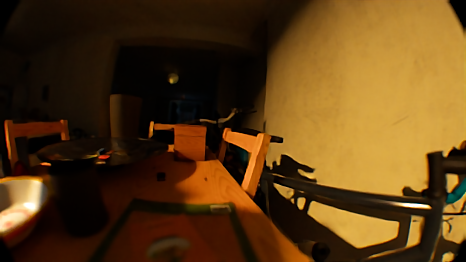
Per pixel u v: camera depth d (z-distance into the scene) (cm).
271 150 113.8
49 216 6.7
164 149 42.5
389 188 25.9
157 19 126.4
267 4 104.5
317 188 28.7
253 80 220.3
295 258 12.1
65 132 38.0
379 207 13.9
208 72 370.0
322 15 51.5
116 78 290.7
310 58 68.4
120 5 81.7
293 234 71.4
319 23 55.5
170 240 13.7
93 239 8.9
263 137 33.5
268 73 123.3
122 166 35.8
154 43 156.6
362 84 38.8
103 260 6.8
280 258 12.5
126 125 59.5
